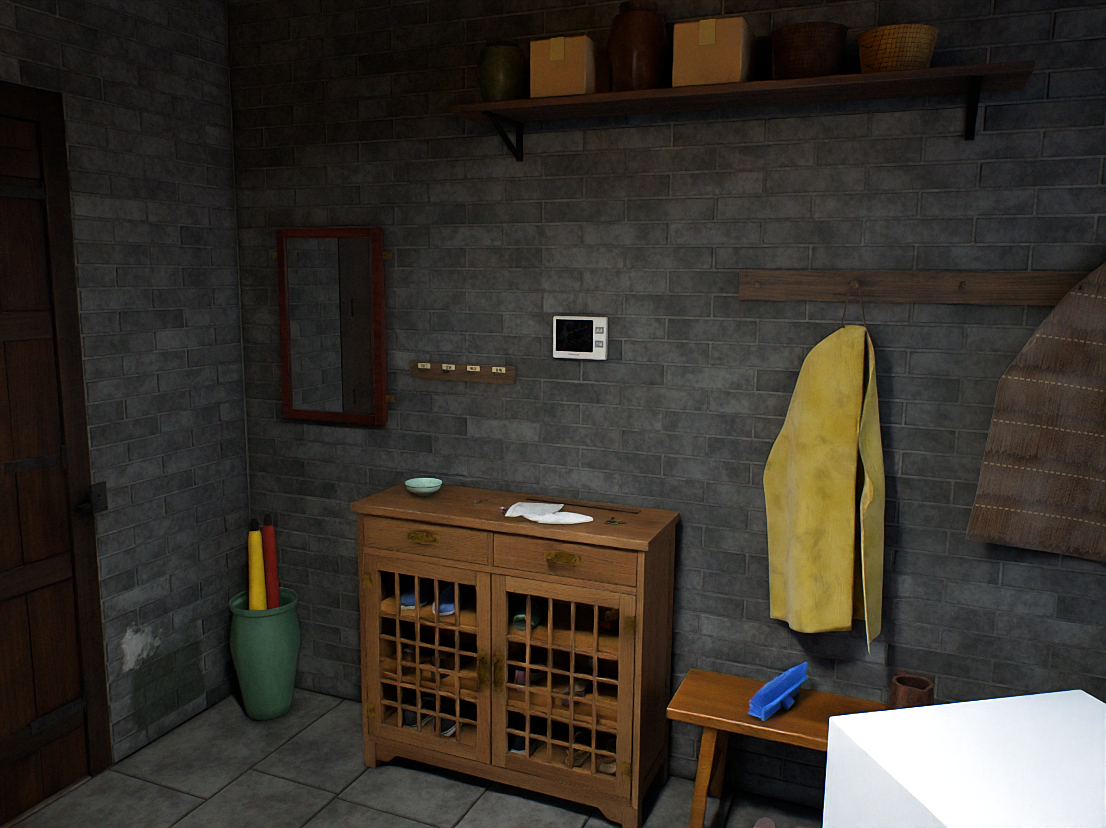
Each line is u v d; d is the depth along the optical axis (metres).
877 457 2.494
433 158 3.058
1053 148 2.332
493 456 3.128
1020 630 2.530
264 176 3.353
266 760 3.100
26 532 2.712
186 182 3.191
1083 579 2.447
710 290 2.742
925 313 2.510
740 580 2.836
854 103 2.506
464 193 3.027
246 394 3.533
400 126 3.089
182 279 3.205
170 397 3.185
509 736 3.026
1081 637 2.471
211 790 2.919
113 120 2.884
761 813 2.818
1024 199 2.374
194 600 3.362
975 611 2.570
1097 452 2.371
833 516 2.574
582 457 2.994
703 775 2.584
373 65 3.096
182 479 3.264
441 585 3.150
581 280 2.907
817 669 2.779
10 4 2.540
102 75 2.834
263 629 3.278
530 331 3.003
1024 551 2.496
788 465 2.696
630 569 2.569
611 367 2.907
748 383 2.737
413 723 3.057
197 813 2.793
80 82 2.764
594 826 2.745
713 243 2.718
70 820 2.752
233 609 3.291
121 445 3.002
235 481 3.523
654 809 2.835
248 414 3.544
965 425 2.510
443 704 3.211
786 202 2.616
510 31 2.880
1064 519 2.412
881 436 2.605
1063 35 2.287
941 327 2.499
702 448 2.824
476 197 3.012
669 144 2.729
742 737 2.910
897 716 1.752
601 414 2.944
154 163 3.048
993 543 2.439
